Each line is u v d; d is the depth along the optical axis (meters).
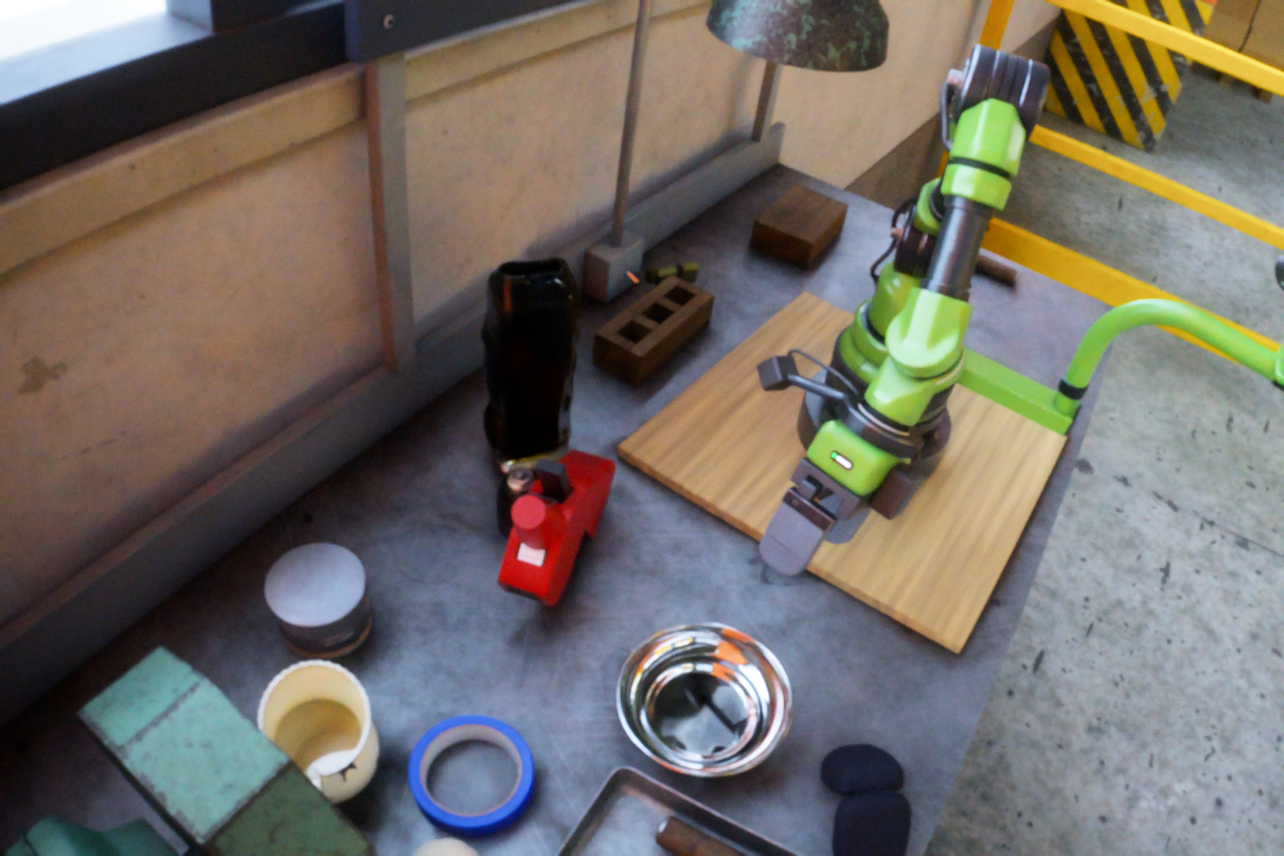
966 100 0.631
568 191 1.146
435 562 0.789
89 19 0.686
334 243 0.796
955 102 0.650
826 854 0.644
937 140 3.128
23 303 0.510
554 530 0.700
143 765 0.348
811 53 0.633
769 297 1.272
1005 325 1.347
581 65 1.047
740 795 0.673
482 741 0.658
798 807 0.674
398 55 0.691
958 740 0.756
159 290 0.624
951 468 1.033
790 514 0.618
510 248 1.079
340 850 0.383
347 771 0.559
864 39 0.647
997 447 1.081
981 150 0.611
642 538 0.875
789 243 1.340
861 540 0.913
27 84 0.459
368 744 0.583
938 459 1.003
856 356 0.940
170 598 0.673
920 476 0.648
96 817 0.503
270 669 0.653
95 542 0.637
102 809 0.510
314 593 0.665
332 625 0.651
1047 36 4.603
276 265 0.737
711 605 0.827
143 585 0.640
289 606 0.648
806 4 0.627
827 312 1.241
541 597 0.708
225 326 0.705
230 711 0.388
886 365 0.646
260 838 0.356
